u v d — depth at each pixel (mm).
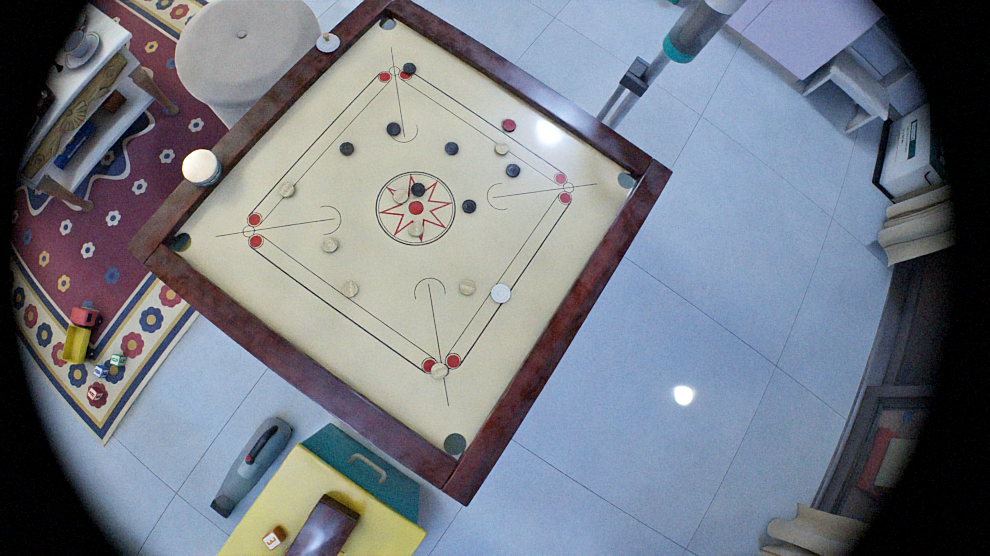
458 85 951
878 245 1763
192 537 1177
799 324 1611
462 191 894
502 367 822
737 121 1797
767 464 1464
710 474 1430
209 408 1279
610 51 1790
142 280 1333
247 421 1287
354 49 941
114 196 1381
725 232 1658
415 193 872
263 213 831
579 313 845
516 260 875
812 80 1862
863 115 1794
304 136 878
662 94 1773
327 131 887
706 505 1403
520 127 947
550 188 922
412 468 741
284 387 1326
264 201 836
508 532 1310
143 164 1421
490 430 773
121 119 1317
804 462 1483
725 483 1429
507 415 783
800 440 1501
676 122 1748
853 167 1845
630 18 1852
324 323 799
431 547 1271
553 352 821
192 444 1246
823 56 1661
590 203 925
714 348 1540
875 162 1880
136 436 1223
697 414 1475
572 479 1373
